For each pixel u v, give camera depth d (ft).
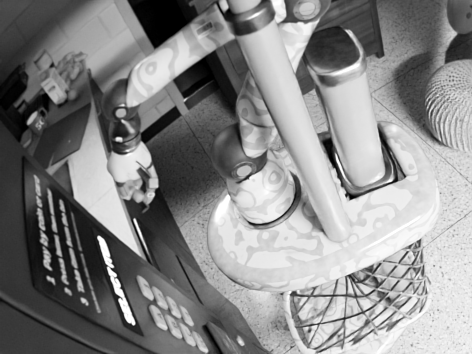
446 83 6.135
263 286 3.016
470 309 6.071
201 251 6.884
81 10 4.834
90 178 3.934
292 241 3.011
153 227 5.002
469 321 6.007
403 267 4.502
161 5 10.890
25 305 0.678
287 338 6.170
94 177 3.928
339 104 2.395
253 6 1.330
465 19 7.643
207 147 7.783
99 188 3.846
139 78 1.785
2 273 0.629
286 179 2.935
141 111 7.471
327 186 2.421
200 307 2.215
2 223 0.704
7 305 0.603
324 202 2.520
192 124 8.114
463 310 6.076
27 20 4.012
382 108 7.642
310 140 2.065
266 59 1.541
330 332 5.246
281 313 6.325
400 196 3.061
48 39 4.702
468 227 6.554
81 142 4.216
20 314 0.640
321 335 5.242
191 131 8.033
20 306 0.659
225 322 2.604
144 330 1.285
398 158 3.193
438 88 6.255
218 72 6.932
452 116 6.200
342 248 2.959
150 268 1.804
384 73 8.016
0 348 0.513
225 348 2.031
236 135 2.497
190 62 1.854
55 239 0.969
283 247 3.001
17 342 0.582
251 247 3.030
